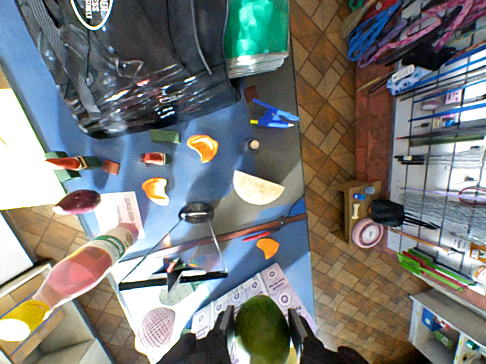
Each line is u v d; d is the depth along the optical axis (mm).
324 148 1381
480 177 769
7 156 422
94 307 1377
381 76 1100
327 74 1241
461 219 834
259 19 242
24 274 1070
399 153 1067
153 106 265
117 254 284
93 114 265
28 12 221
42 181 456
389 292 1968
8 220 1097
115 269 384
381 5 914
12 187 447
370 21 983
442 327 1989
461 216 852
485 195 759
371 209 1182
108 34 208
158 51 221
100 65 230
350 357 82
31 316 166
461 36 708
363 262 1776
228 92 285
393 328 2156
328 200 1512
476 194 793
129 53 219
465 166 799
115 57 221
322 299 1806
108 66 230
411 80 873
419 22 810
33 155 438
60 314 1215
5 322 156
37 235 1171
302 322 120
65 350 1291
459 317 1753
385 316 2066
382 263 1829
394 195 1159
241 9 234
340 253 1690
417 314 2052
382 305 2005
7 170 432
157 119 287
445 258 957
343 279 1787
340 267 1737
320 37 1171
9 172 438
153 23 211
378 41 1025
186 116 307
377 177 1290
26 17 224
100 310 1392
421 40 820
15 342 951
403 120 1005
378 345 2191
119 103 257
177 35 216
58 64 245
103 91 247
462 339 1664
